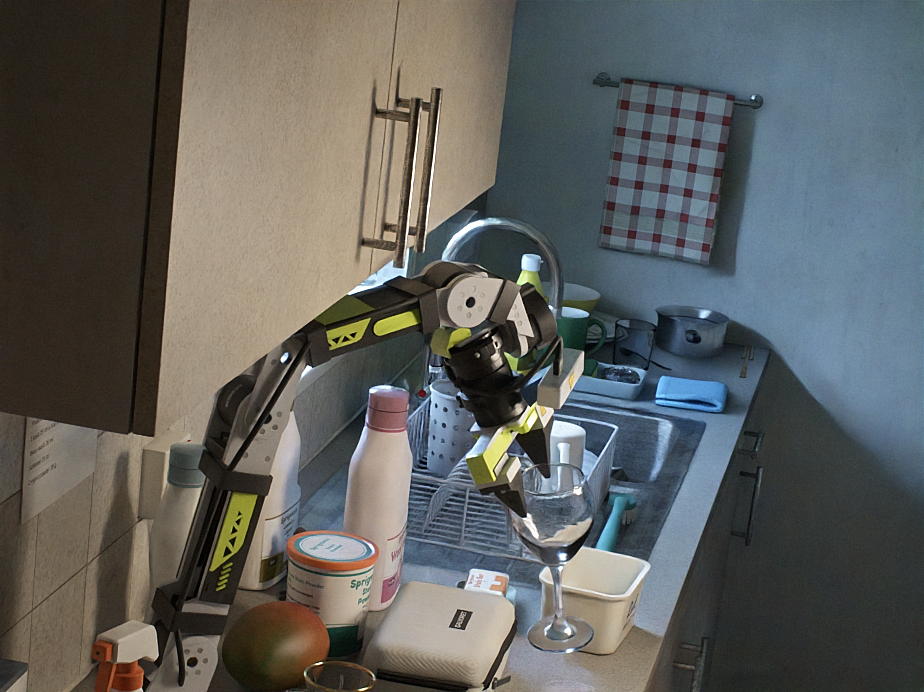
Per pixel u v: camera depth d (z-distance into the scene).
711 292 4.319
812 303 4.279
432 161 2.156
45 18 1.525
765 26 4.178
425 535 3.038
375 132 2.082
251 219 1.730
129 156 1.534
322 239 1.955
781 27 4.171
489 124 2.636
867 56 4.147
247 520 2.149
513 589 2.828
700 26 4.206
